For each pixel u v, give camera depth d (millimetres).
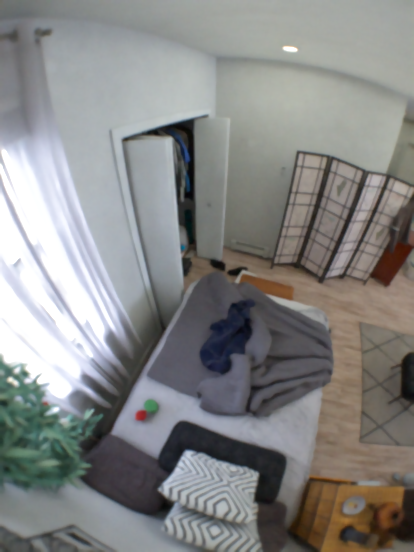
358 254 2832
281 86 1788
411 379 1640
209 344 1562
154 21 657
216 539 522
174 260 1797
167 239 1651
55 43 449
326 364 1472
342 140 1956
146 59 960
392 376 2057
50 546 208
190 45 1217
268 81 1793
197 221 3013
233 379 1338
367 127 1722
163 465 997
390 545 393
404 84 937
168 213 1486
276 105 1967
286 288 2486
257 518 759
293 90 1775
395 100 1354
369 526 518
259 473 967
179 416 1305
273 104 1970
